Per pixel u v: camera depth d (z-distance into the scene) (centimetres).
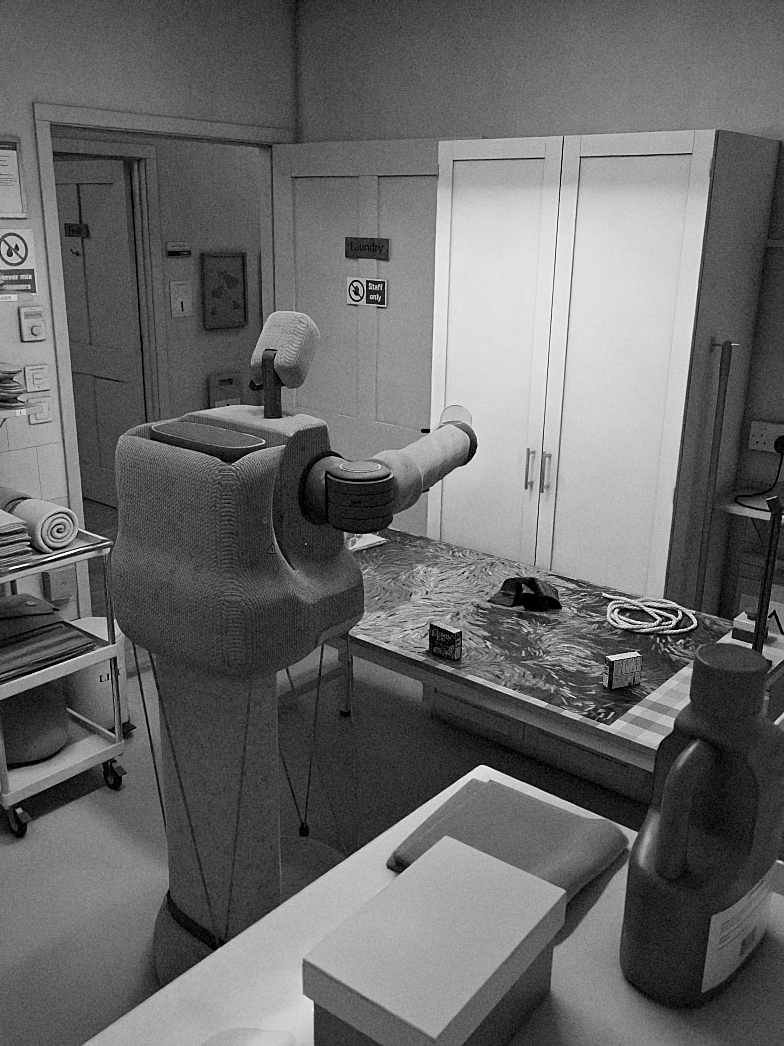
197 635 188.9
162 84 343.9
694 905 77.2
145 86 338.9
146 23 334.3
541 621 256.3
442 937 74.0
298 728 352.8
